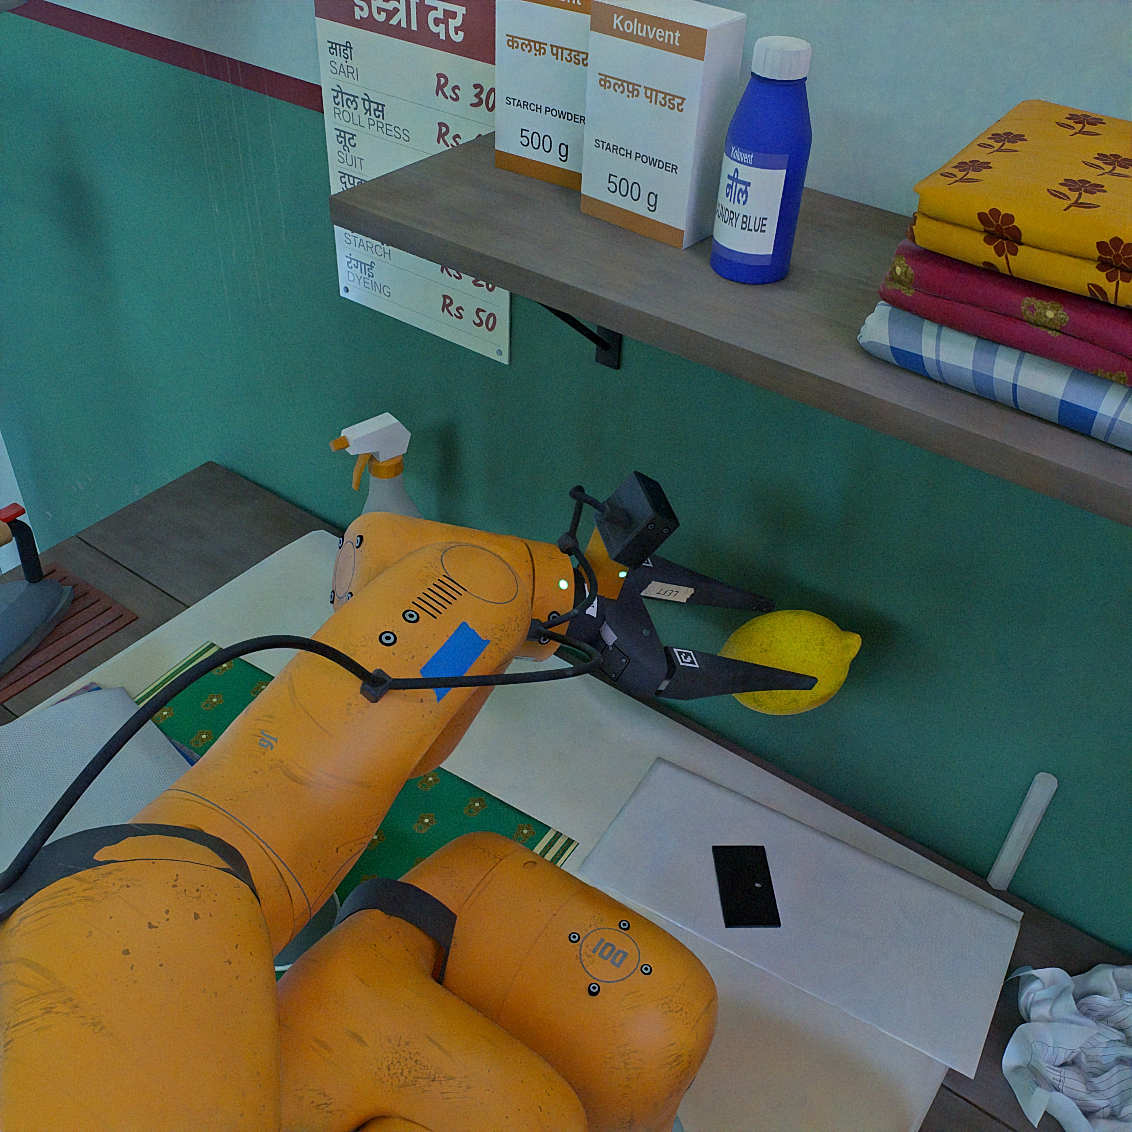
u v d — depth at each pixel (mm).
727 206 655
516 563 674
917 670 964
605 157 714
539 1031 540
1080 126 610
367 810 496
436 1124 450
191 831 391
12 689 1139
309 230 1149
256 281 1245
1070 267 513
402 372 1174
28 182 1425
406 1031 482
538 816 1012
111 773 1007
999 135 599
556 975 542
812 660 789
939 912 951
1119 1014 913
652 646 704
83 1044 321
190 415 1473
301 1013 488
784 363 606
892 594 939
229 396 1394
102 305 1467
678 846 991
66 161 1350
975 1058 853
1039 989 884
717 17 644
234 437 1435
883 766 1044
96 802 981
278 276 1217
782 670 767
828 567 966
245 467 1456
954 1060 851
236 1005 353
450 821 1003
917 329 586
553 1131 471
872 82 741
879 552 926
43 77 1293
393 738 498
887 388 588
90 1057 320
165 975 343
